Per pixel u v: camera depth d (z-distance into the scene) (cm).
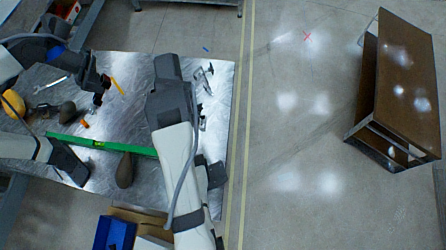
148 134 72.4
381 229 128.6
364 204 136.1
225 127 73.5
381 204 135.4
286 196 140.0
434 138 108.4
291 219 134.1
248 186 142.9
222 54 186.5
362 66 163.7
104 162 68.2
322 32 199.6
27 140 46.4
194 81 80.8
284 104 167.2
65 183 64.9
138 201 63.6
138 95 78.4
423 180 140.9
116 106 76.6
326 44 193.3
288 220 133.9
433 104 118.1
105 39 196.5
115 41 194.9
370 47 172.9
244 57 185.2
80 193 138.9
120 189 64.9
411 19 217.2
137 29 200.3
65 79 81.9
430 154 106.1
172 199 25.7
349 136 144.5
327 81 176.4
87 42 196.0
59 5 134.5
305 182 143.5
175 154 27.7
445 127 159.3
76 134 72.0
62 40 44.0
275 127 159.6
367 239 126.7
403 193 137.6
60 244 124.3
